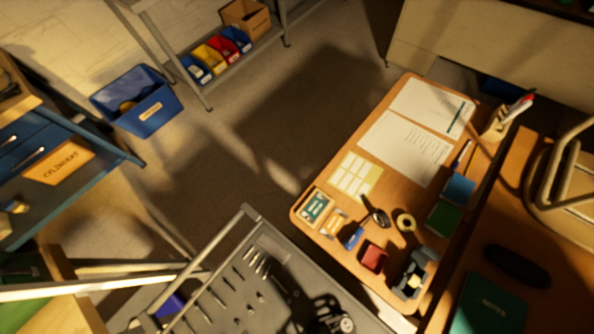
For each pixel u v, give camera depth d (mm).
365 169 699
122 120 1541
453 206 626
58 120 1102
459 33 1385
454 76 1857
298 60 2099
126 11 1551
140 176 1633
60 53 1407
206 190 1538
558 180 637
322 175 702
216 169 1611
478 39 1342
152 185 1589
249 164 1609
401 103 812
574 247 571
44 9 1250
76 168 1465
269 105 1861
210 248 635
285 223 1390
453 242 1218
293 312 558
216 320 562
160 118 1778
